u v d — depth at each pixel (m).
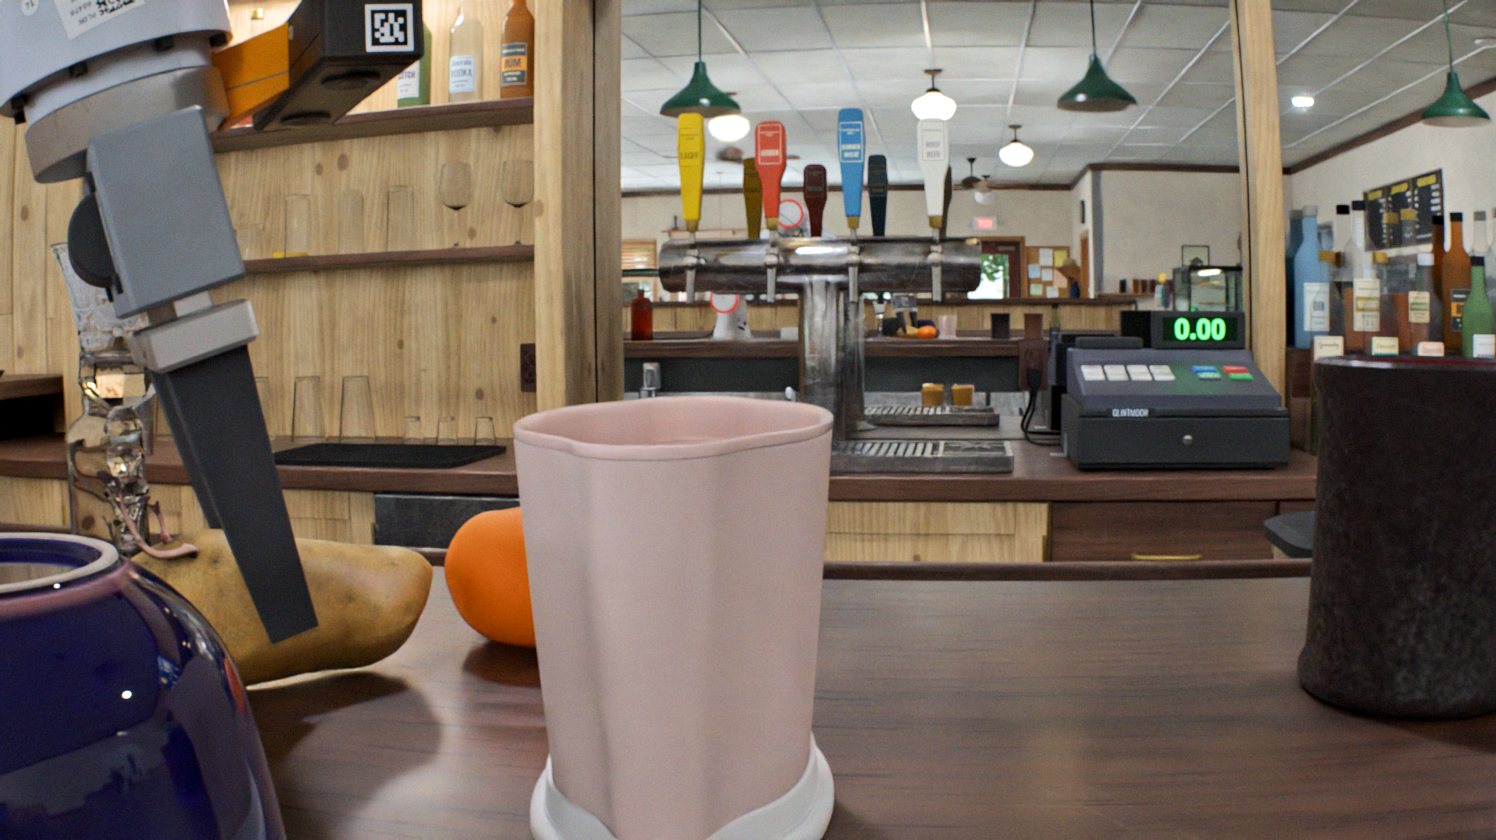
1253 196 2.441
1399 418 0.307
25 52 0.300
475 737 0.333
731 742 0.240
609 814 0.238
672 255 2.431
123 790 0.160
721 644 0.233
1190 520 2.007
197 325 0.308
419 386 2.853
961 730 0.335
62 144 0.312
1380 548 0.313
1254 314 2.475
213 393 0.318
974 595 0.500
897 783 0.297
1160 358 2.278
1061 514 2.046
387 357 2.862
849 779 0.301
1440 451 0.300
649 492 0.220
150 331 0.303
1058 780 0.293
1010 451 2.150
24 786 0.149
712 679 0.231
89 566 0.184
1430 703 0.302
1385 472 0.311
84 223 0.314
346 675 0.389
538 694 0.375
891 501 2.100
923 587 0.518
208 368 0.316
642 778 0.228
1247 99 2.436
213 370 0.317
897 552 2.107
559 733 0.254
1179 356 2.272
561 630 0.246
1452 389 0.295
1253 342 2.489
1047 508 2.050
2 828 0.145
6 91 0.308
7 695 0.153
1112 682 0.372
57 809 0.151
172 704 0.175
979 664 0.400
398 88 2.671
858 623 0.460
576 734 0.247
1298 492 1.951
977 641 0.429
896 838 0.263
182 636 0.188
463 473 2.212
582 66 2.641
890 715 0.351
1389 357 0.367
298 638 0.359
